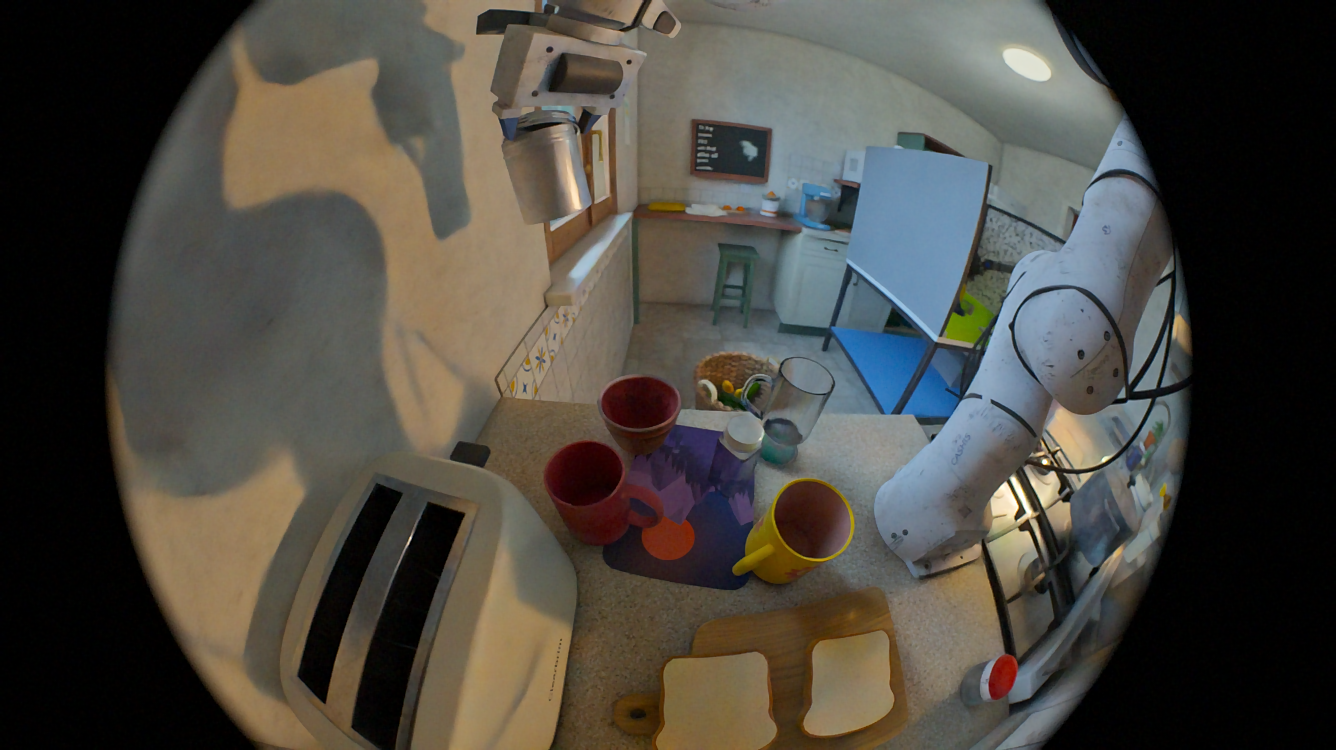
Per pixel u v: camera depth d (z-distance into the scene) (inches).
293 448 5.37
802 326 94.47
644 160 81.78
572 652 8.71
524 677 4.87
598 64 7.20
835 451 16.56
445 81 8.83
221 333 2.60
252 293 3.59
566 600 8.80
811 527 11.76
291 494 4.95
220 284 2.32
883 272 55.05
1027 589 5.07
